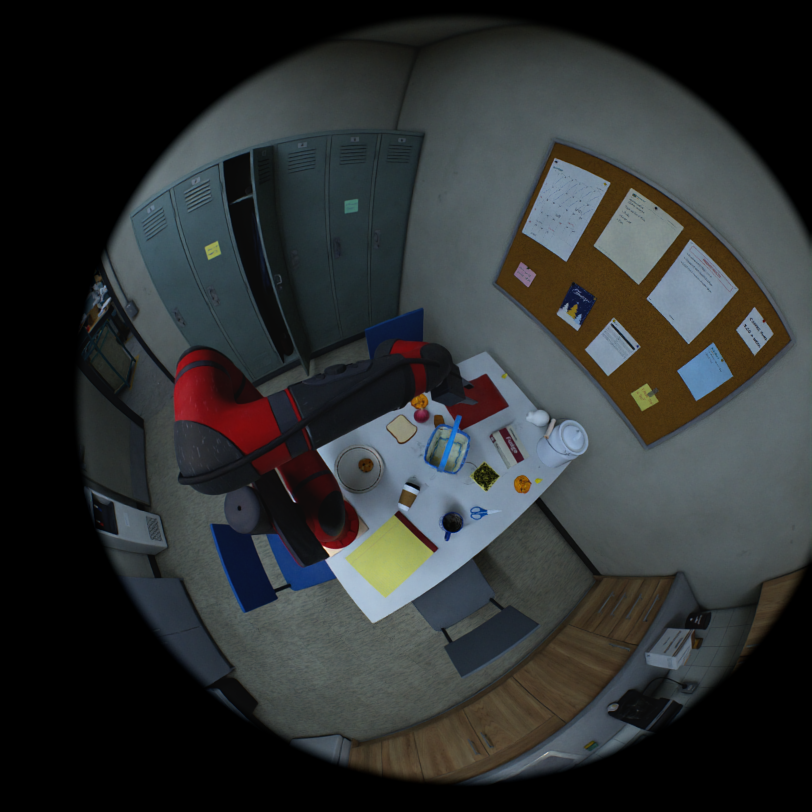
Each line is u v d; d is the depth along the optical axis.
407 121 0.806
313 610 0.926
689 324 0.498
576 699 0.382
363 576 0.663
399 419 1.027
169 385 1.216
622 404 0.848
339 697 0.521
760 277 0.211
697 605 0.571
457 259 1.241
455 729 0.392
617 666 0.464
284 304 1.114
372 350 1.251
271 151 0.418
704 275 0.382
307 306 1.436
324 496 0.479
